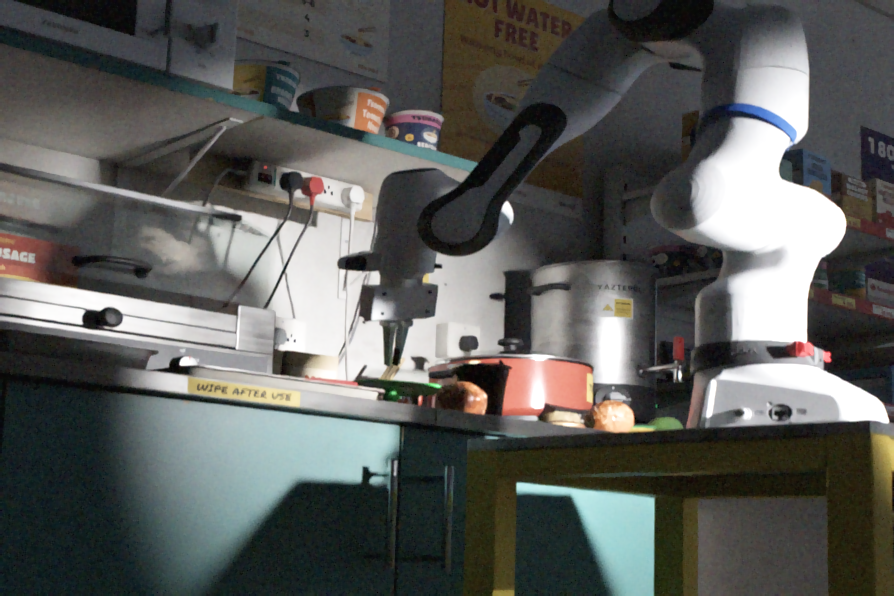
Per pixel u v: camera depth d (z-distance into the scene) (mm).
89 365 1405
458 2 2688
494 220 1667
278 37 2402
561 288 2487
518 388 2144
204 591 1484
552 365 2154
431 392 1930
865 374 3022
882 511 1130
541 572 1796
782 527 2367
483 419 1733
